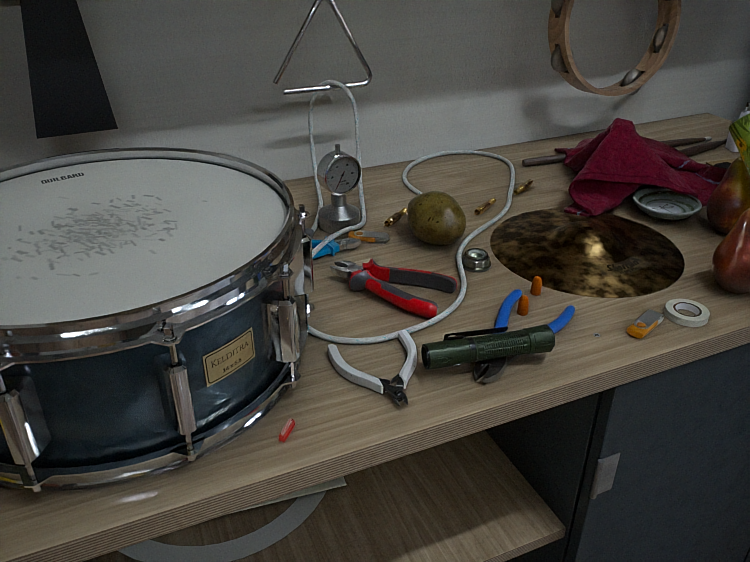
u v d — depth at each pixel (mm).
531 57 1220
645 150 1000
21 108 927
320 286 838
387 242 939
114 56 943
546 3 1180
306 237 701
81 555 527
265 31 1010
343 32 1059
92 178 739
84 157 778
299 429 620
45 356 485
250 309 586
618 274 845
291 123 1094
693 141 1276
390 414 638
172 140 1030
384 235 935
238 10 981
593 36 1253
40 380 509
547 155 1233
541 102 1275
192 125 1031
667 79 1376
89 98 876
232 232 626
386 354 718
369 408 645
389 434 615
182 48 974
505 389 669
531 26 1190
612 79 1318
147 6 930
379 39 1088
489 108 1235
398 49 1109
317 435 614
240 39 1001
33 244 606
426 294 821
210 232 626
